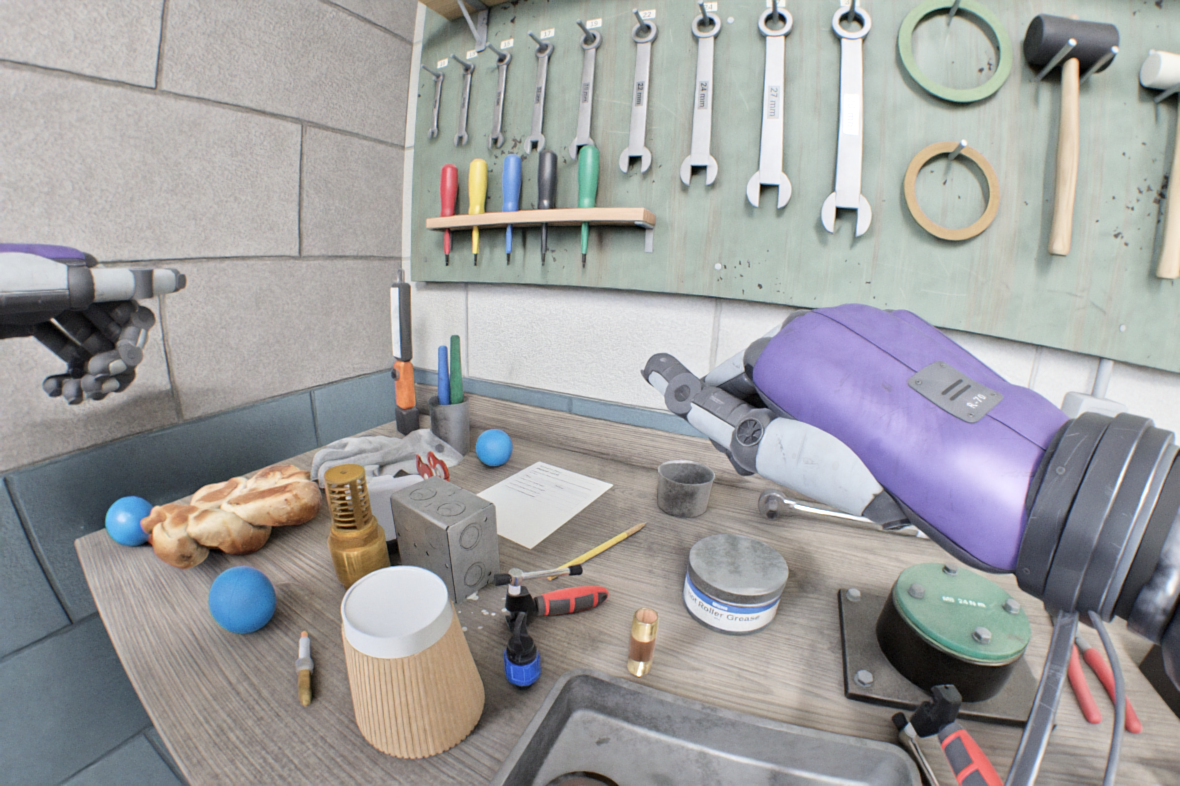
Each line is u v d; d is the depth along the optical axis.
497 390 0.858
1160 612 0.078
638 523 0.569
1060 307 0.409
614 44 0.569
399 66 0.743
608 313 0.724
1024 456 0.135
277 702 0.250
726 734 0.250
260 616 0.299
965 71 0.390
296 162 0.612
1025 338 0.440
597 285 0.680
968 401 0.165
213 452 0.569
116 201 0.375
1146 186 0.319
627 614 0.400
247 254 0.574
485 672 0.318
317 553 0.436
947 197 0.446
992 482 0.137
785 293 0.568
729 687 0.314
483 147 0.704
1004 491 0.133
